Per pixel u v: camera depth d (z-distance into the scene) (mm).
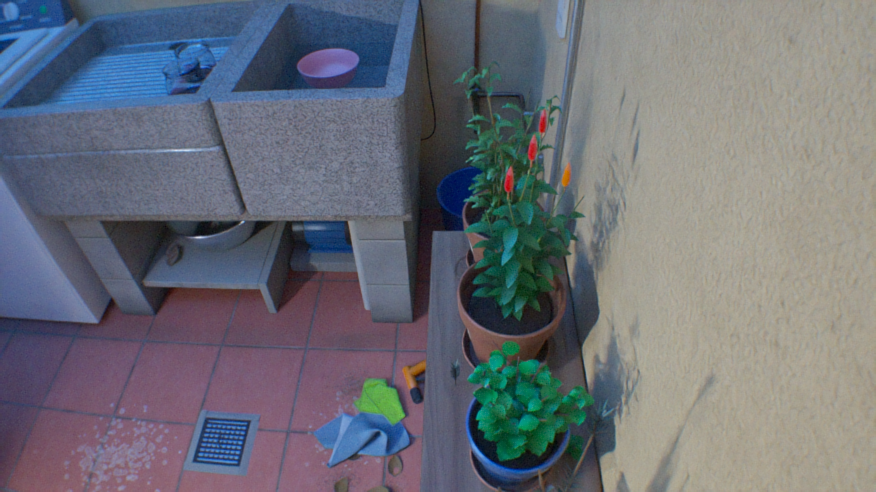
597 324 950
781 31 377
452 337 1090
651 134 679
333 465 1480
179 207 1413
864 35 285
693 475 527
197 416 1594
